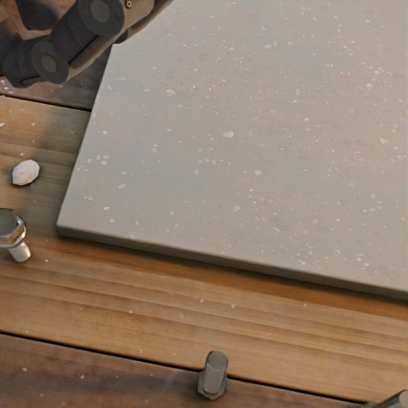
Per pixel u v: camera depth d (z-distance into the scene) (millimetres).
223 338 426
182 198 448
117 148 463
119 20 244
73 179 451
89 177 452
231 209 446
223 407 408
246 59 500
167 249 437
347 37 513
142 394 409
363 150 470
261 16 518
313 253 434
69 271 442
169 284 440
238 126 474
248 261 431
